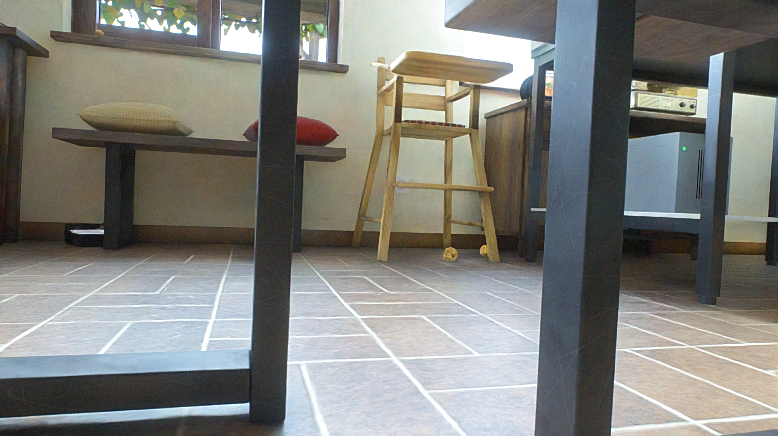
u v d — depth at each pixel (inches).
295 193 85.29
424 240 104.93
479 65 75.35
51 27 86.13
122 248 80.22
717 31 20.22
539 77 85.76
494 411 22.49
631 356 32.11
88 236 79.13
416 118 103.86
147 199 91.19
